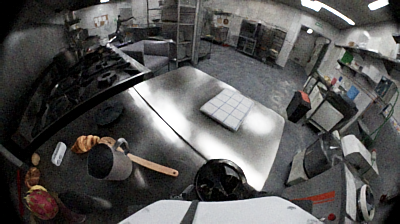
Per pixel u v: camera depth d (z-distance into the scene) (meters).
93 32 3.843
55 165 0.164
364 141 0.462
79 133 0.287
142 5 2.806
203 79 0.653
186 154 0.325
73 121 0.313
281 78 3.178
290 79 3.350
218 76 2.479
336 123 1.168
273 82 2.783
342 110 1.197
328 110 1.232
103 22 3.965
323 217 0.224
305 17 2.330
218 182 0.159
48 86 0.393
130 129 0.355
